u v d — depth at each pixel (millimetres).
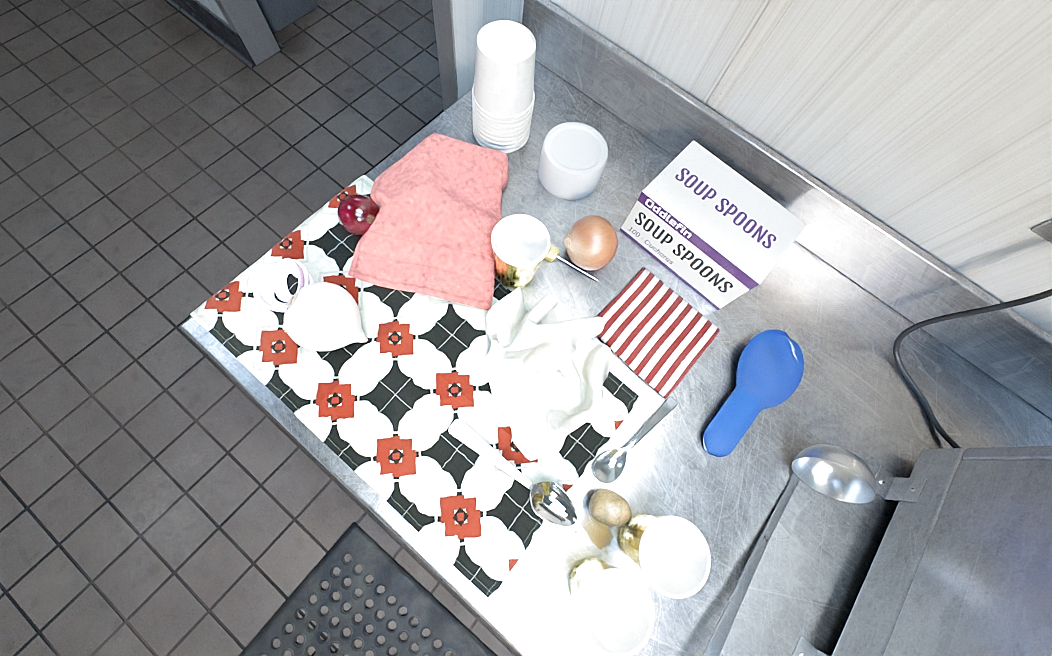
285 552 1254
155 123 1687
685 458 555
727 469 556
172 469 1298
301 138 1724
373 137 1757
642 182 693
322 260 599
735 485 550
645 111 687
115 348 1397
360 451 522
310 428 526
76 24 1809
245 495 1292
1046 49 392
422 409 545
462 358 571
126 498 1262
